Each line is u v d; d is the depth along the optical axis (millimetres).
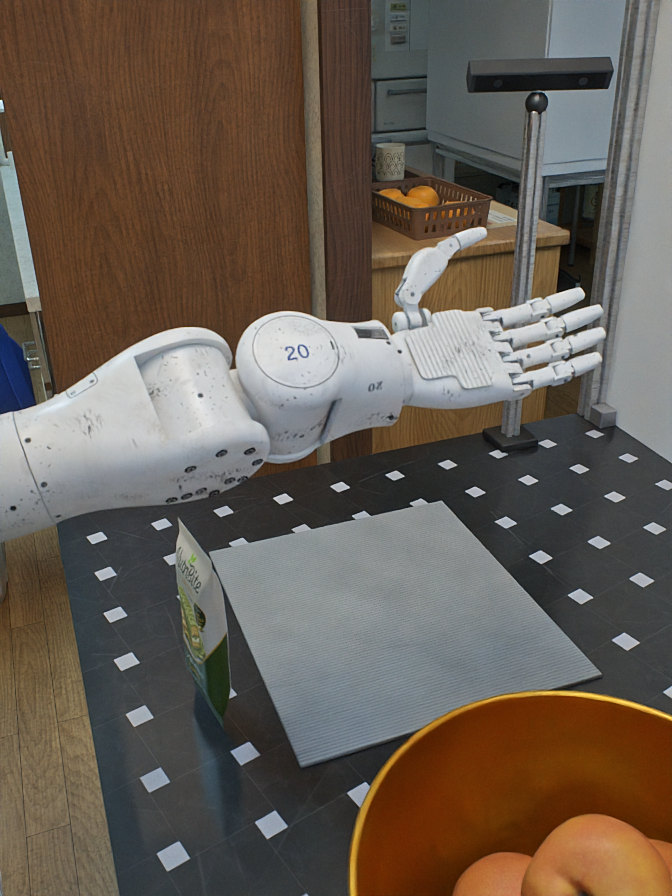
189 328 600
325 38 1246
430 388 652
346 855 693
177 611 965
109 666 891
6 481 546
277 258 1434
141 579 1018
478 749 654
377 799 582
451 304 1598
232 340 1469
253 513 1138
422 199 1708
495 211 1745
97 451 558
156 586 1006
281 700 838
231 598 978
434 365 657
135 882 677
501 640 906
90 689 862
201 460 567
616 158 1173
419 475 1214
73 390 580
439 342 668
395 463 1245
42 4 1165
